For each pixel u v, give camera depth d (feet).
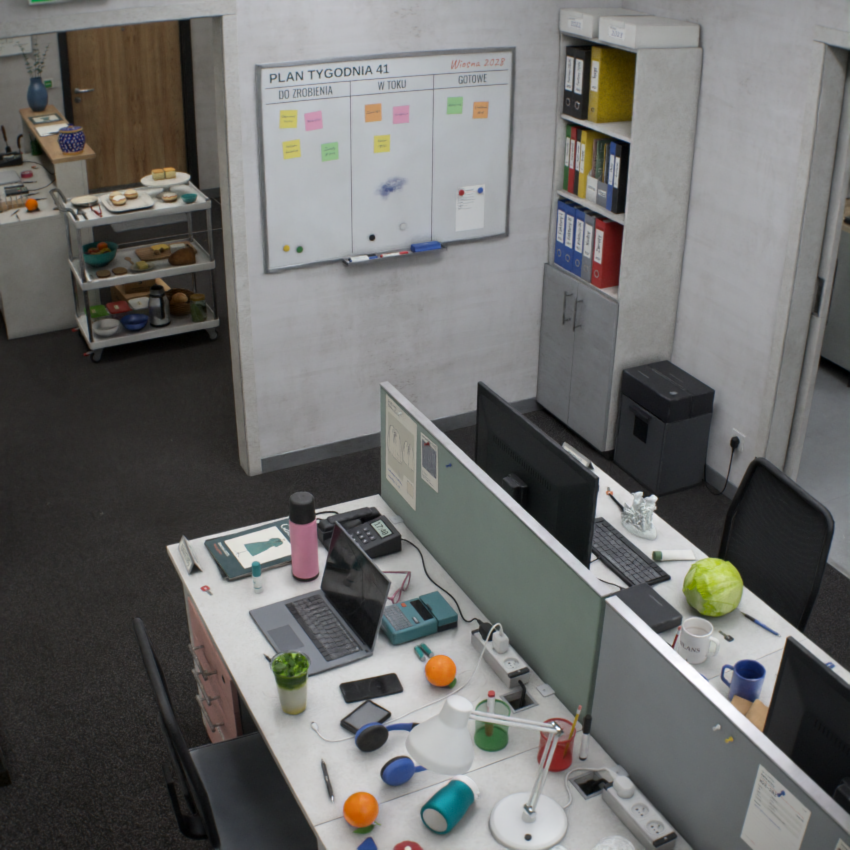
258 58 13.658
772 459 15.250
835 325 19.516
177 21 27.302
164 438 17.424
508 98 15.569
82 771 10.939
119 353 20.352
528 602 8.854
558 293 17.009
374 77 14.477
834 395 19.257
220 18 13.183
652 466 15.983
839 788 6.481
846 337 19.324
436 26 14.590
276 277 15.206
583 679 8.272
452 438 17.582
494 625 8.825
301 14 13.647
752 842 6.629
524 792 7.713
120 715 11.737
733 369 15.414
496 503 9.009
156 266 20.004
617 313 15.763
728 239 14.895
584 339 16.617
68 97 26.589
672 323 16.354
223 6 13.088
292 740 8.210
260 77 13.727
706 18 14.184
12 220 20.017
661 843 7.157
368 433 17.127
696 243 15.550
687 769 7.182
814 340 14.414
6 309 20.626
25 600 13.522
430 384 17.265
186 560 10.210
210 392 18.920
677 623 9.469
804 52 12.738
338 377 16.416
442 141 15.399
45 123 22.757
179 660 12.622
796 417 15.064
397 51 14.502
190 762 7.455
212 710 10.764
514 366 17.888
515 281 17.143
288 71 13.881
